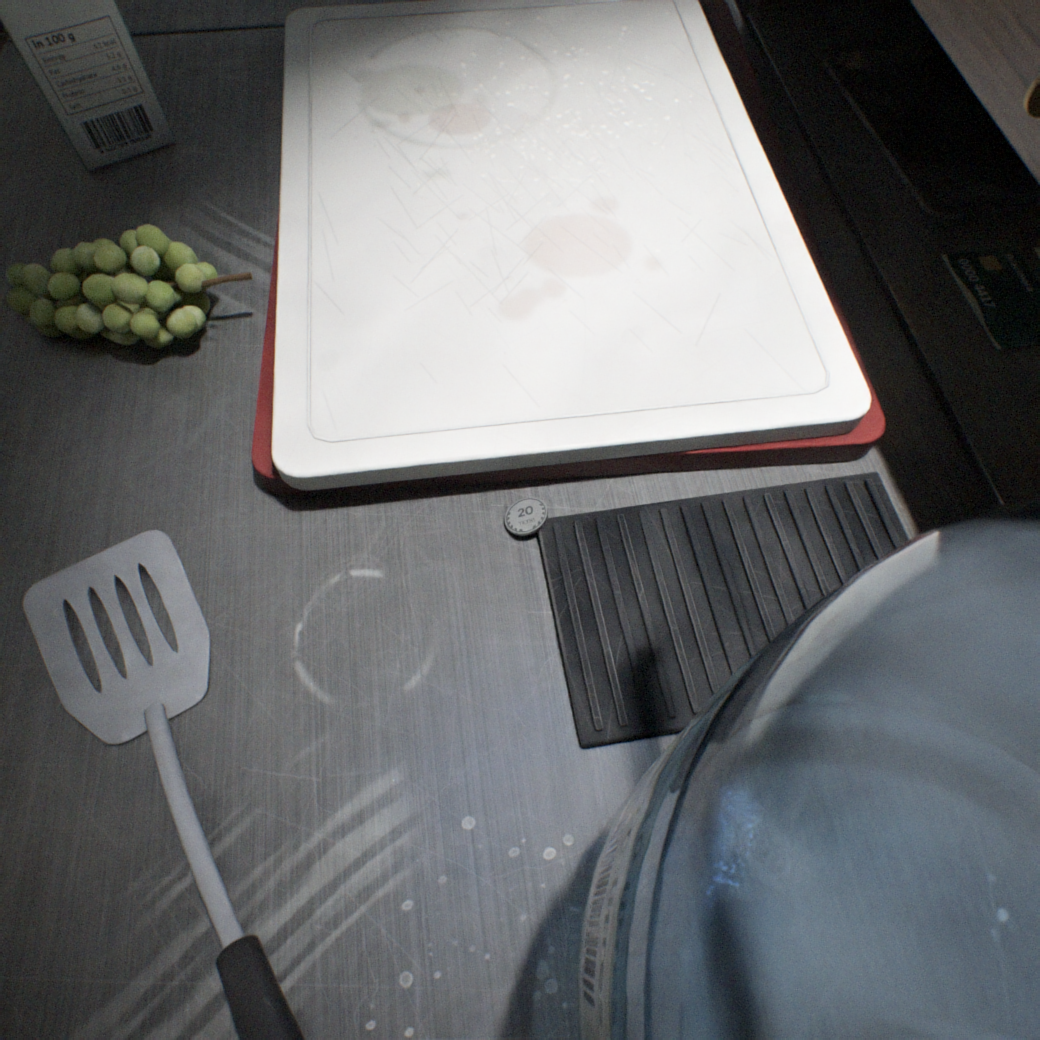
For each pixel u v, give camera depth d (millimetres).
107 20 482
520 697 365
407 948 315
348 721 359
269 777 347
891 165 557
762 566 393
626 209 479
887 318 485
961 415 448
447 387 409
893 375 462
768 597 385
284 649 376
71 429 438
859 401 408
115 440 435
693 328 431
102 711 356
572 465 412
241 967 296
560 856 332
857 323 483
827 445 414
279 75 603
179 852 331
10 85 592
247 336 473
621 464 415
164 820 337
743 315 436
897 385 459
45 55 479
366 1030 301
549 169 497
